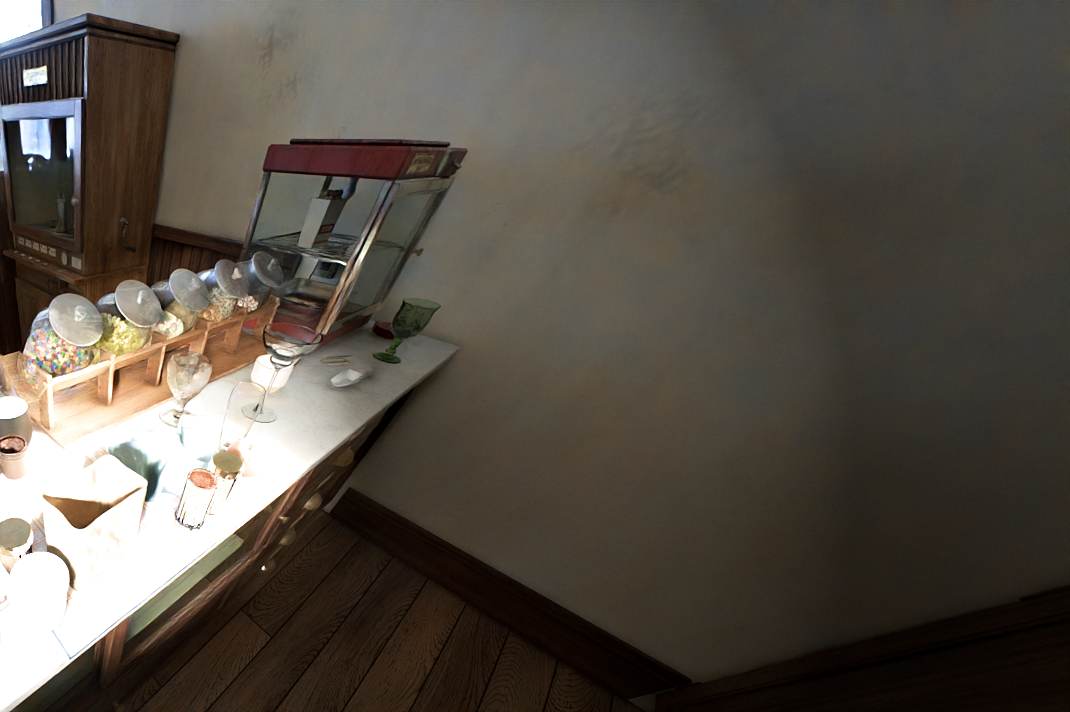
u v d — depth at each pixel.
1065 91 0.548
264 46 1.279
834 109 0.665
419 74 1.030
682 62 0.751
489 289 1.084
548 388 1.068
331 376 0.998
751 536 0.901
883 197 0.662
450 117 1.016
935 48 0.595
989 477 0.681
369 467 1.553
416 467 1.415
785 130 0.702
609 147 0.850
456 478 1.328
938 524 0.731
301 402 0.894
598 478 1.060
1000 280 0.620
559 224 0.944
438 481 1.375
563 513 1.145
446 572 1.460
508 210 1.000
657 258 0.856
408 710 1.165
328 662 1.269
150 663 1.015
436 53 0.992
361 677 1.235
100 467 0.513
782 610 0.907
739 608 0.956
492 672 1.253
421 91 1.039
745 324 0.805
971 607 0.736
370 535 1.648
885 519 0.769
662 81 0.774
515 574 1.301
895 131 0.637
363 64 1.108
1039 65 0.553
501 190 0.996
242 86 1.378
